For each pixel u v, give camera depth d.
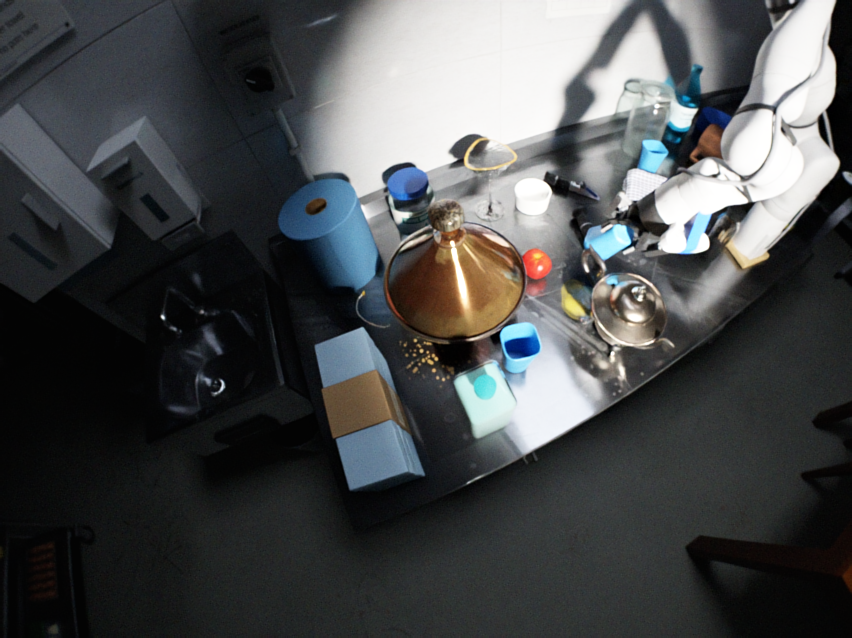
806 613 0.764
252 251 0.852
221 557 1.210
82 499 1.344
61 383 1.771
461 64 0.682
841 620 0.391
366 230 0.716
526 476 1.309
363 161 0.794
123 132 0.455
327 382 0.513
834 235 1.676
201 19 0.405
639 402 1.391
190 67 0.456
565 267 0.757
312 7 0.474
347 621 1.064
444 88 0.718
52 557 0.984
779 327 1.439
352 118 0.691
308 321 0.760
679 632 0.875
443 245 0.554
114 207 0.558
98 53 0.353
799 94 0.242
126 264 0.678
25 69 0.298
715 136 0.805
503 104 0.813
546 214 0.840
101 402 1.665
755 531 1.004
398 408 0.573
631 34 0.742
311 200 0.735
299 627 1.052
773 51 0.249
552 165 0.932
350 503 0.559
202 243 0.755
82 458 1.476
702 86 1.009
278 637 1.026
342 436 0.469
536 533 1.188
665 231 0.470
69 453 1.495
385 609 1.086
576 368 0.640
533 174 0.919
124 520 1.291
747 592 0.885
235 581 1.154
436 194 0.914
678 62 0.876
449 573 1.145
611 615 0.970
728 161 0.306
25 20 0.252
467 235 0.572
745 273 0.691
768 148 0.262
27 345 1.819
